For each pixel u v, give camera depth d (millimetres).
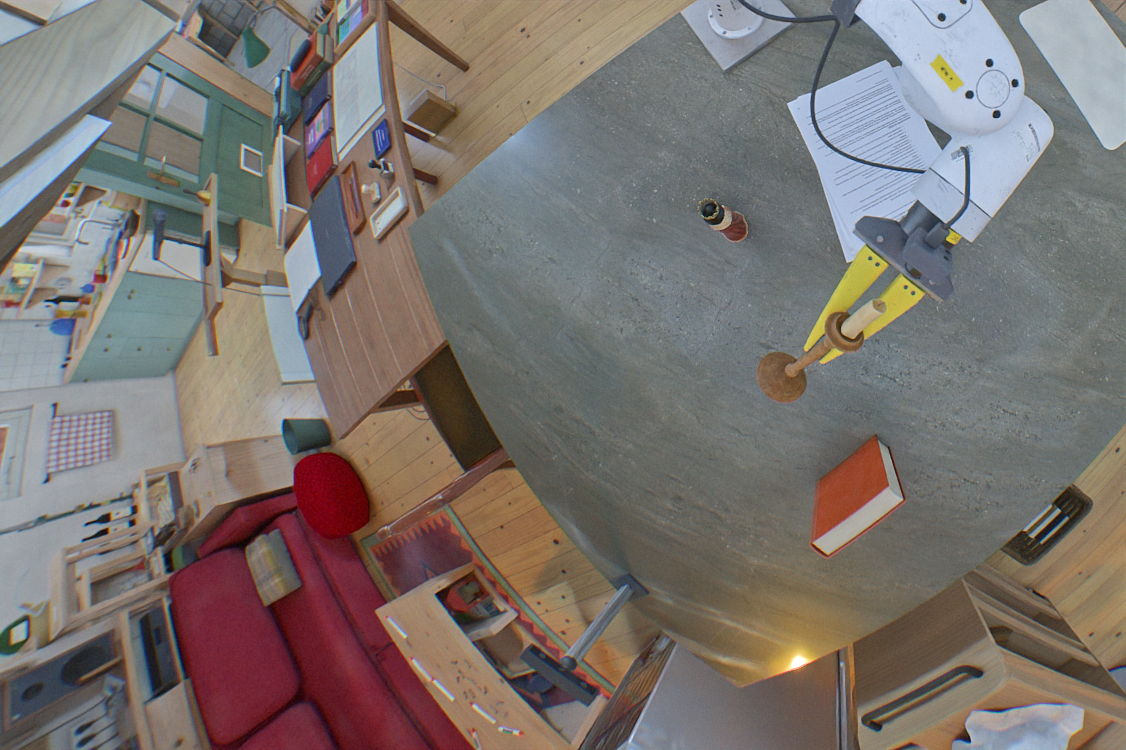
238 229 1055
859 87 819
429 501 364
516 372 594
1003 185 350
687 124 840
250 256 1020
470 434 751
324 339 553
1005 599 778
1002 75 293
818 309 701
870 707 293
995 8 984
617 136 822
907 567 477
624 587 391
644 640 678
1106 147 840
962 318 698
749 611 412
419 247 672
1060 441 587
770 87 881
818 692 458
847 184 741
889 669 414
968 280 728
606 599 770
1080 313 696
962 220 344
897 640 518
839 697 453
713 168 804
